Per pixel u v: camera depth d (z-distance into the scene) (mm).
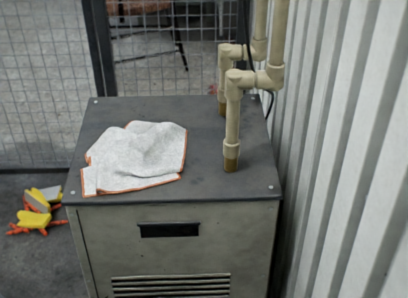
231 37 3210
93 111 1157
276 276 1307
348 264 690
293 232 1064
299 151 995
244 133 1086
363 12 606
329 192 791
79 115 2527
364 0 601
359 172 635
